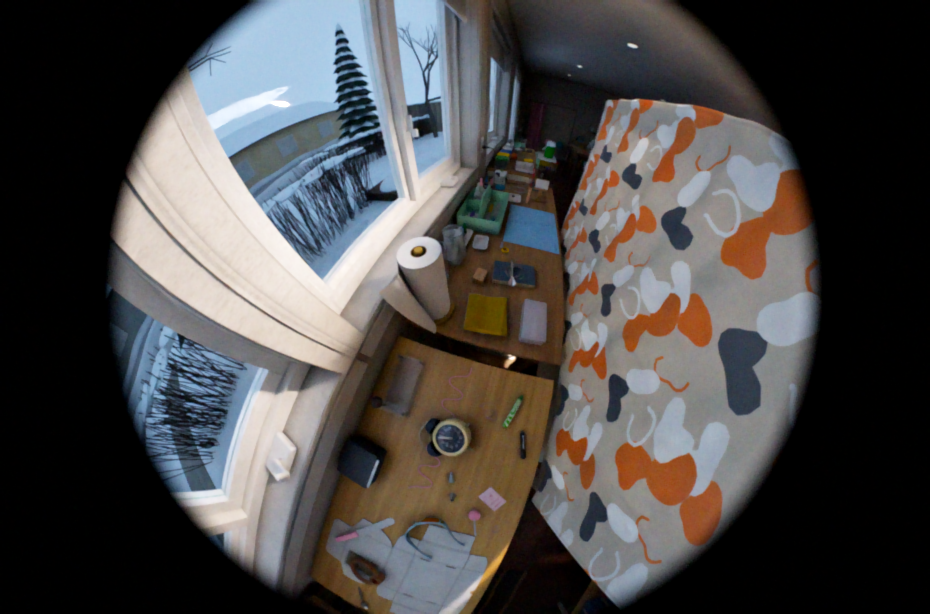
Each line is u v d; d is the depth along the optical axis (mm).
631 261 335
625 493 114
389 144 478
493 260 780
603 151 478
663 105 146
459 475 366
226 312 108
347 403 368
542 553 381
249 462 137
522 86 2808
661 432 127
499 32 556
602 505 135
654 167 237
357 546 170
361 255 517
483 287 698
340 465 307
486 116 914
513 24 674
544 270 746
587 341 474
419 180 715
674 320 178
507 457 394
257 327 152
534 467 368
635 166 310
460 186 863
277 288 179
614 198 427
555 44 923
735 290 76
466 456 402
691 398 108
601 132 483
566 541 122
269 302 166
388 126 422
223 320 104
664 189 210
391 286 381
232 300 115
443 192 823
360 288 496
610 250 425
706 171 104
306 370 341
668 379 163
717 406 64
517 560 370
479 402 498
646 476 103
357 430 429
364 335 425
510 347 561
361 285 502
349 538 180
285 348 201
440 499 318
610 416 257
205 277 78
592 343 447
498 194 1025
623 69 876
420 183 727
